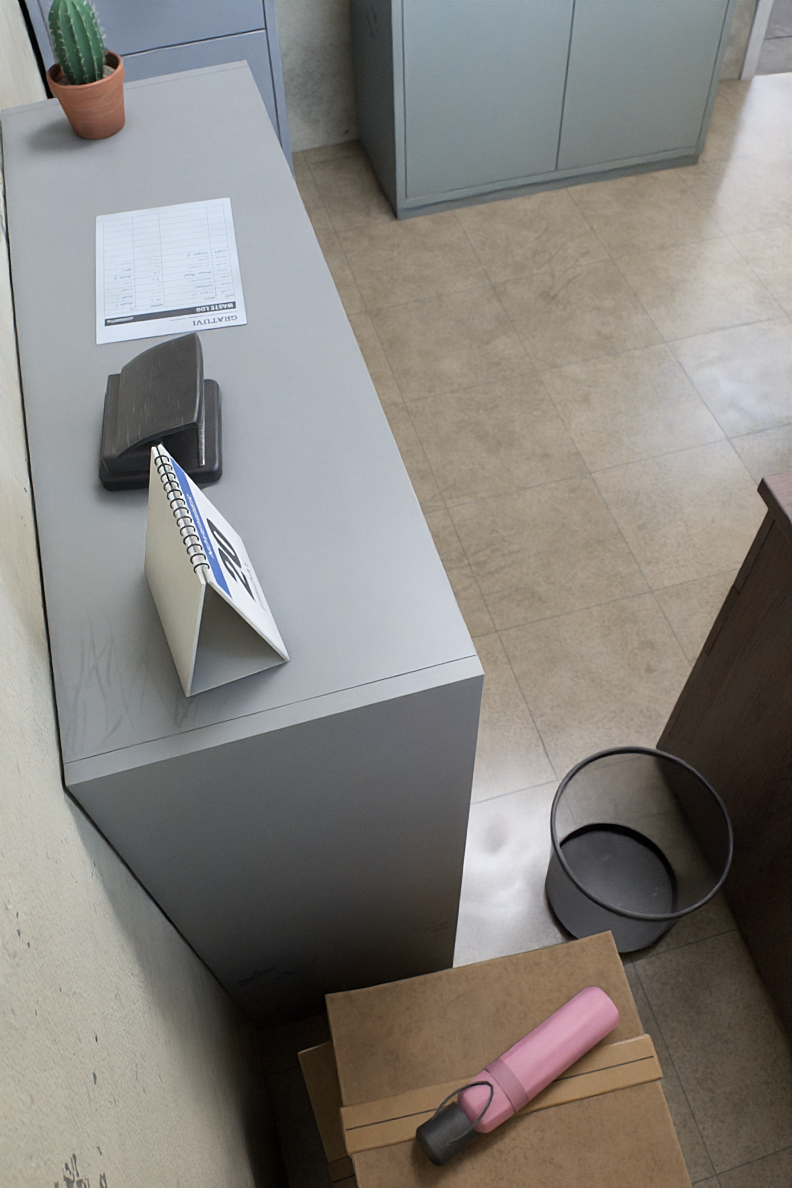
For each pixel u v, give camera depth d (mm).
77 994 607
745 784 1410
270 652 749
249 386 907
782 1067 1470
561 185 2660
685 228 2565
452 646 748
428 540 805
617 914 1326
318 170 2749
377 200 2665
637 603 1933
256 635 757
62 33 1031
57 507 835
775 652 1231
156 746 710
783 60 3046
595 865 1647
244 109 1162
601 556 1998
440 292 2452
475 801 1718
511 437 2183
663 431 2178
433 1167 978
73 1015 586
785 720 1249
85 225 1047
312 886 1025
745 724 1362
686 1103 1449
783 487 1132
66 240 1034
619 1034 1042
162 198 1069
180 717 722
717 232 2553
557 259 2508
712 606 1924
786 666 1213
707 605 1926
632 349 2322
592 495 2085
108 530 820
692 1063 1479
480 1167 977
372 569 790
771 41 3116
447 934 1349
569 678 1846
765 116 2860
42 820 630
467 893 1631
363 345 2357
